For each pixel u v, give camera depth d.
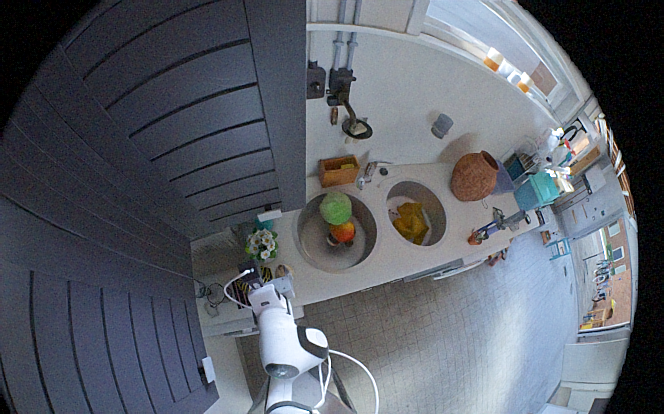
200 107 0.190
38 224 0.079
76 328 0.128
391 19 0.240
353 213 1.081
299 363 0.388
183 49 0.103
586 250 1.954
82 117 0.094
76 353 0.115
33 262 0.071
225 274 0.877
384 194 0.966
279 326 0.427
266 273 0.873
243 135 0.264
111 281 0.217
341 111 0.609
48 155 0.073
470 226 0.942
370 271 0.884
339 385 1.202
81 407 0.086
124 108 0.130
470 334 1.657
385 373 1.601
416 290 1.761
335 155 0.861
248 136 0.269
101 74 0.066
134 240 0.291
